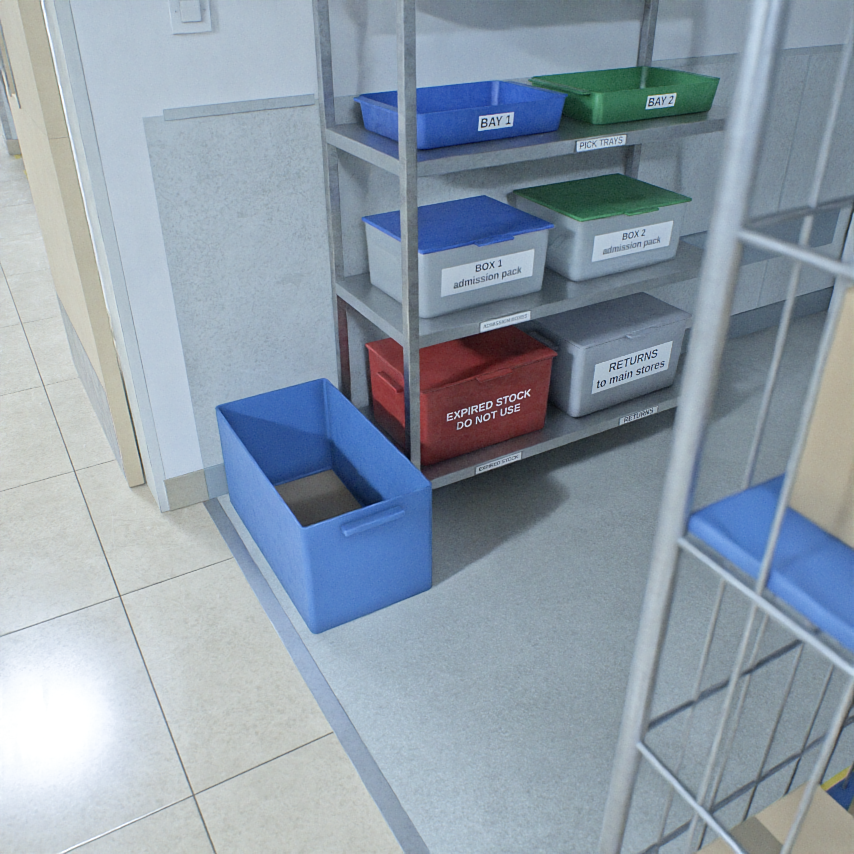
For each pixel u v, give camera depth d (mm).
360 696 1674
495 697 1670
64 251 2138
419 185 2145
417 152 1697
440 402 2013
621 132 1855
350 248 2128
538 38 2123
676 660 1749
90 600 1917
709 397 608
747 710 1635
